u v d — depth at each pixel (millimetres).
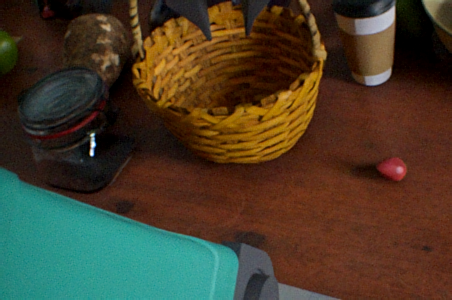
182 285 294
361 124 645
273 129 570
